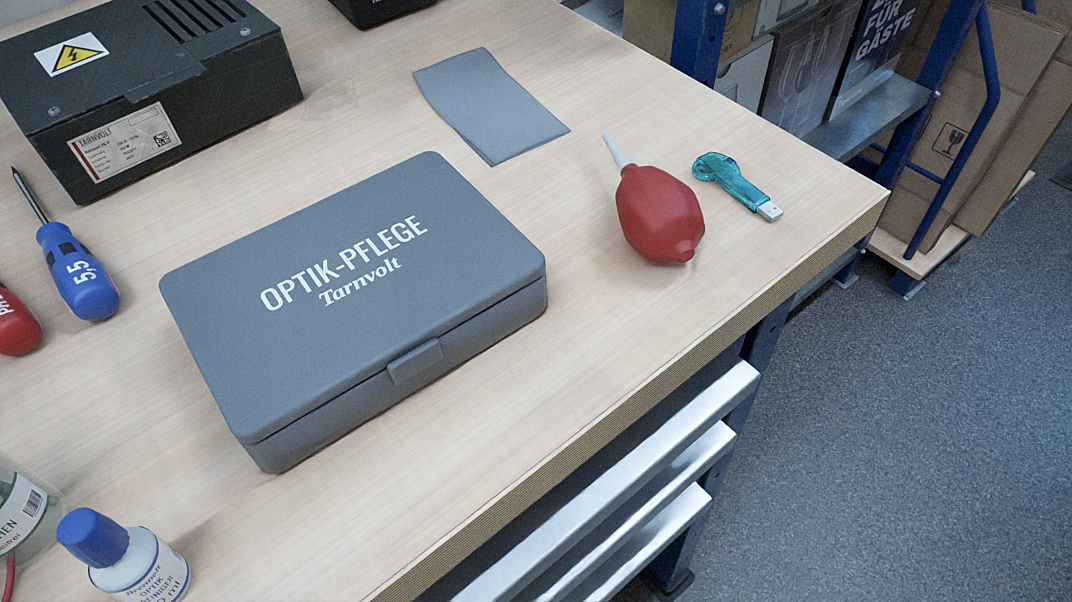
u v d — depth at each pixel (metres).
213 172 0.560
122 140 0.527
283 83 0.591
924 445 1.333
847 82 1.099
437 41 0.673
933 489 1.277
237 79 0.561
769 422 1.377
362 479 0.387
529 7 0.707
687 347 0.435
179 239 0.513
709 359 0.472
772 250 0.484
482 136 0.573
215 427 0.411
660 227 0.443
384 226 0.442
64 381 0.436
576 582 0.555
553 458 0.393
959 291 1.567
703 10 0.634
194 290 0.414
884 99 1.177
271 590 0.351
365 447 0.400
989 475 1.290
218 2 0.590
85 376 0.438
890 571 1.188
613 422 0.422
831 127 1.135
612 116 0.588
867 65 1.115
